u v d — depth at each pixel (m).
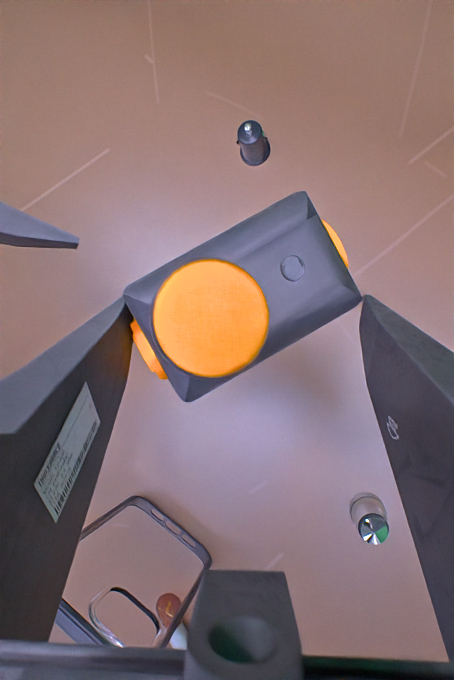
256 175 0.411
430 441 0.089
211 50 0.425
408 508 0.101
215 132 0.420
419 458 0.094
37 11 0.464
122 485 0.421
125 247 0.432
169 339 0.051
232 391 0.405
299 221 0.116
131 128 0.437
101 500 0.425
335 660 0.060
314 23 0.407
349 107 0.397
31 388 0.088
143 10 0.441
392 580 0.372
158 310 0.051
